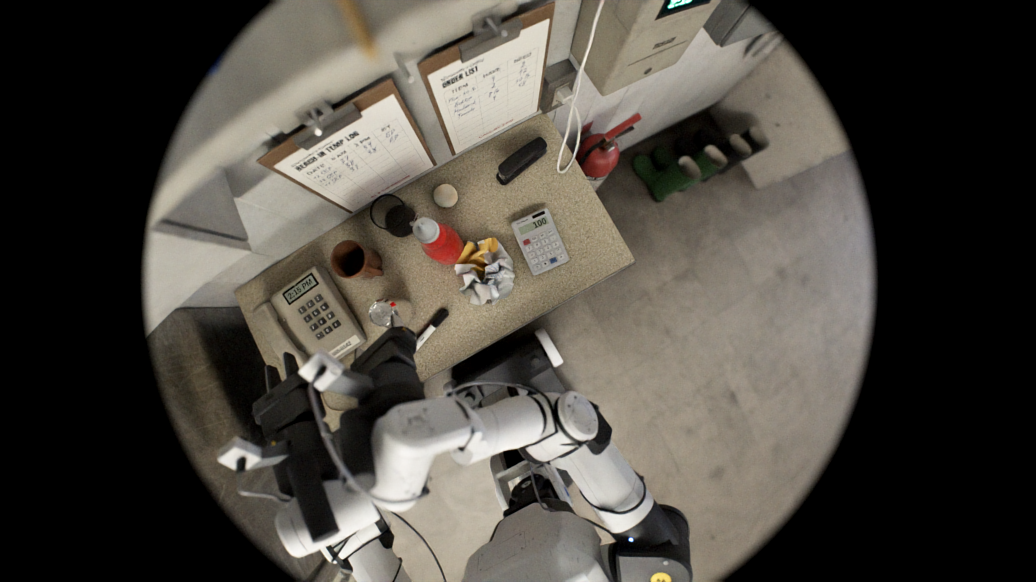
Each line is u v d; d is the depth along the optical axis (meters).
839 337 1.700
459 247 0.721
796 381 1.687
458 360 0.786
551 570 0.443
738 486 1.654
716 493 1.652
